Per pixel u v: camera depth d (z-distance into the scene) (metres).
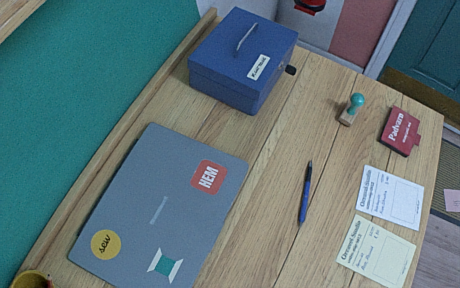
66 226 0.640
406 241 0.671
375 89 0.865
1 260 0.508
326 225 0.682
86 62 0.547
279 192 0.710
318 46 1.792
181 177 0.691
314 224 0.682
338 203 0.707
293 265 0.640
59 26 0.447
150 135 0.731
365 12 1.511
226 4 1.035
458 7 1.255
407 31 1.477
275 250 0.652
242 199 0.698
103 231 0.625
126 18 0.597
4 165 0.451
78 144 0.627
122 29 0.602
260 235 0.665
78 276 0.595
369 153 0.771
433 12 1.335
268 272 0.631
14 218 0.514
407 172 0.754
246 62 0.752
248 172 0.727
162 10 0.703
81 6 0.471
